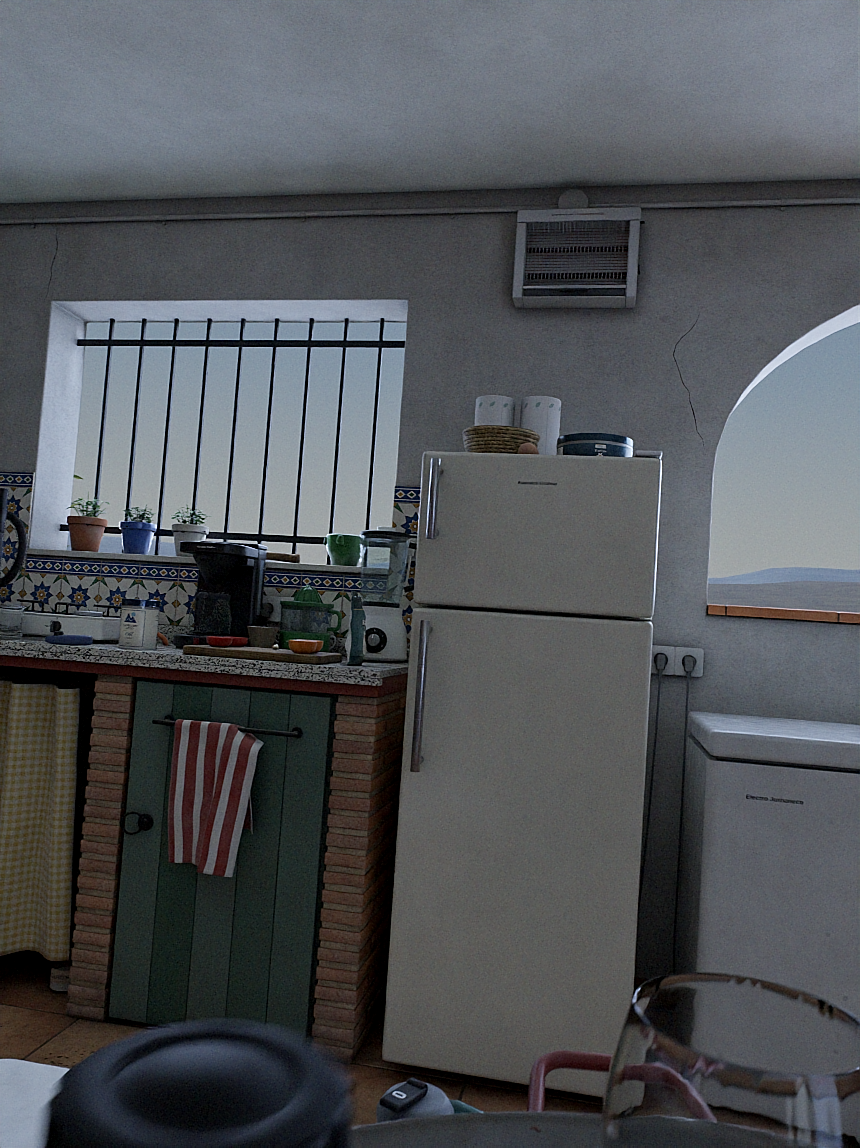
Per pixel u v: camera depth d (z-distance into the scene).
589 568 2.014
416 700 2.010
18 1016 2.215
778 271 2.599
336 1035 2.093
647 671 1.976
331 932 2.112
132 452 3.146
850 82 2.142
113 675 2.270
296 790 2.152
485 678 2.042
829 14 1.918
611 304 2.655
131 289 3.001
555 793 1.995
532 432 2.242
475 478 2.079
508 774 2.018
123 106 2.459
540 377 2.713
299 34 2.103
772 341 2.589
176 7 2.037
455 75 2.219
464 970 2.007
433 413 2.770
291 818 2.149
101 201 3.046
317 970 2.113
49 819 2.348
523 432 2.220
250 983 2.141
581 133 2.439
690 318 2.639
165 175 2.837
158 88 2.362
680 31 2.003
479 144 2.530
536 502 2.047
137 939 2.204
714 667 2.559
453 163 2.644
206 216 2.948
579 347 2.696
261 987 2.135
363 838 2.112
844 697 2.487
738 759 1.946
